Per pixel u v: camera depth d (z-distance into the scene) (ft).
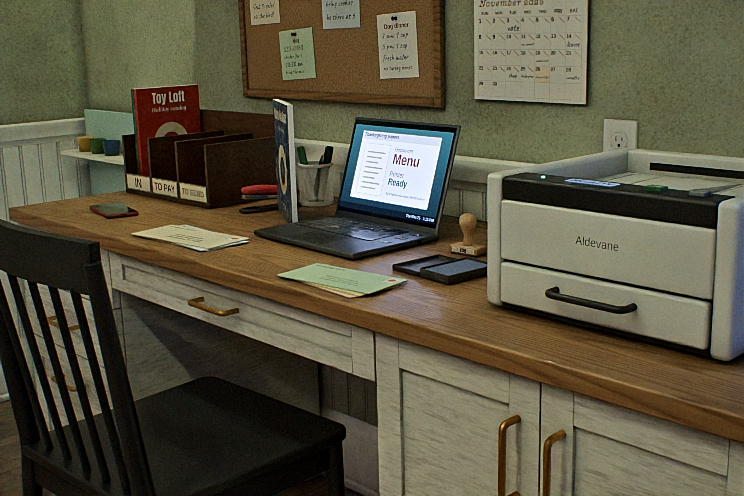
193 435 5.639
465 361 4.310
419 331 4.399
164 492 4.948
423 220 6.131
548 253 4.293
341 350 4.984
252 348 7.653
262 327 5.445
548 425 4.020
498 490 4.132
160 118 8.202
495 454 4.306
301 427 5.715
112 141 9.798
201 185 7.402
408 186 6.275
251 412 5.957
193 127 8.449
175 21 8.968
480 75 6.359
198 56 8.791
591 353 3.953
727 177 4.741
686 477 3.600
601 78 5.737
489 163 6.415
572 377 3.801
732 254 3.654
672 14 5.331
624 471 3.804
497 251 4.513
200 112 8.515
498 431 4.074
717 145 5.273
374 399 7.784
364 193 6.577
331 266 5.411
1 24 9.717
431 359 4.469
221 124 8.319
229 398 6.192
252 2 7.997
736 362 3.803
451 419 4.474
